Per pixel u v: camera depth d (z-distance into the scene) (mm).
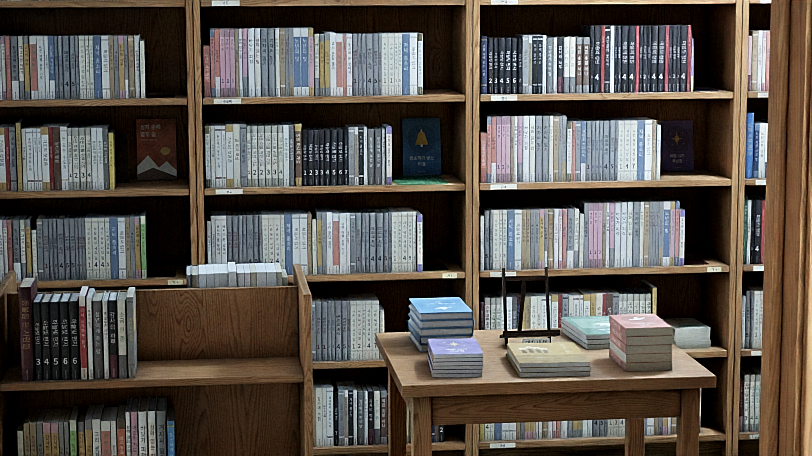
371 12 6046
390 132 5813
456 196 6064
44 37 5641
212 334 4306
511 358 4312
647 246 5979
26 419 4136
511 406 4160
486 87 5835
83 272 5766
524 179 5893
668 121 6216
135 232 5767
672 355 4393
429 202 6166
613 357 4334
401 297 6203
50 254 5743
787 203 1794
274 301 4312
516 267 5934
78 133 5701
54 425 4105
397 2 5736
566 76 5860
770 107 1804
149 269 5969
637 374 4184
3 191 5696
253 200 6091
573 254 5956
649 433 6077
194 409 4328
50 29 5927
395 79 5794
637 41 5873
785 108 1786
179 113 6018
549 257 5945
